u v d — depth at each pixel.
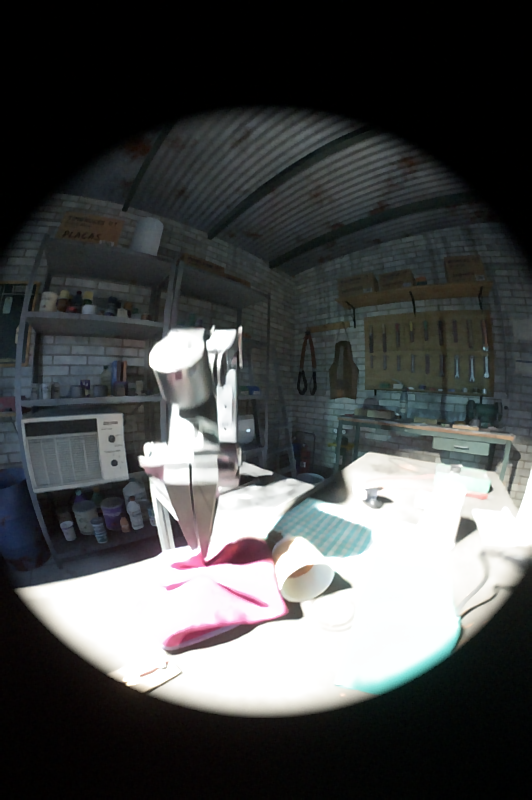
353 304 2.107
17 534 0.595
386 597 0.162
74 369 1.162
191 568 0.210
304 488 0.625
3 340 0.725
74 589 0.135
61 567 0.741
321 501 0.424
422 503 0.340
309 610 0.166
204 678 0.084
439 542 0.220
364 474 0.565
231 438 0.573
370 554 0.246
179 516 0.184
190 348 0.212
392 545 0.256
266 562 0.204
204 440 0.228
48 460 0.732
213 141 0.716
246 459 2.221
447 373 1.563
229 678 0.087
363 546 0.266
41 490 0.681
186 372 0.200
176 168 0.899
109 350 1.336
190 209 1.402
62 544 0.837
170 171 0.918
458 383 1.493
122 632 0.109
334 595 0.184
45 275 0.856
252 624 0.149
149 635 0.108
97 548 0.939
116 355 1.381
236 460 0.232
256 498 0.559
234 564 0.228
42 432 0.702
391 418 1.792
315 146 0.768
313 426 2.722
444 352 1.563
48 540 0.717
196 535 0.192
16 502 0.642
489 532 0.211
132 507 1.199
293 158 0.902
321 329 2.525
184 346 0.214
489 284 0.988
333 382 2.385
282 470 2.277
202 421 0.243
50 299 0.714
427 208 1.037
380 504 0.383
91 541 0.966
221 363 0.325
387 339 1.967
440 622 0.096
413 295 1.616
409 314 1.762
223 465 0.245
